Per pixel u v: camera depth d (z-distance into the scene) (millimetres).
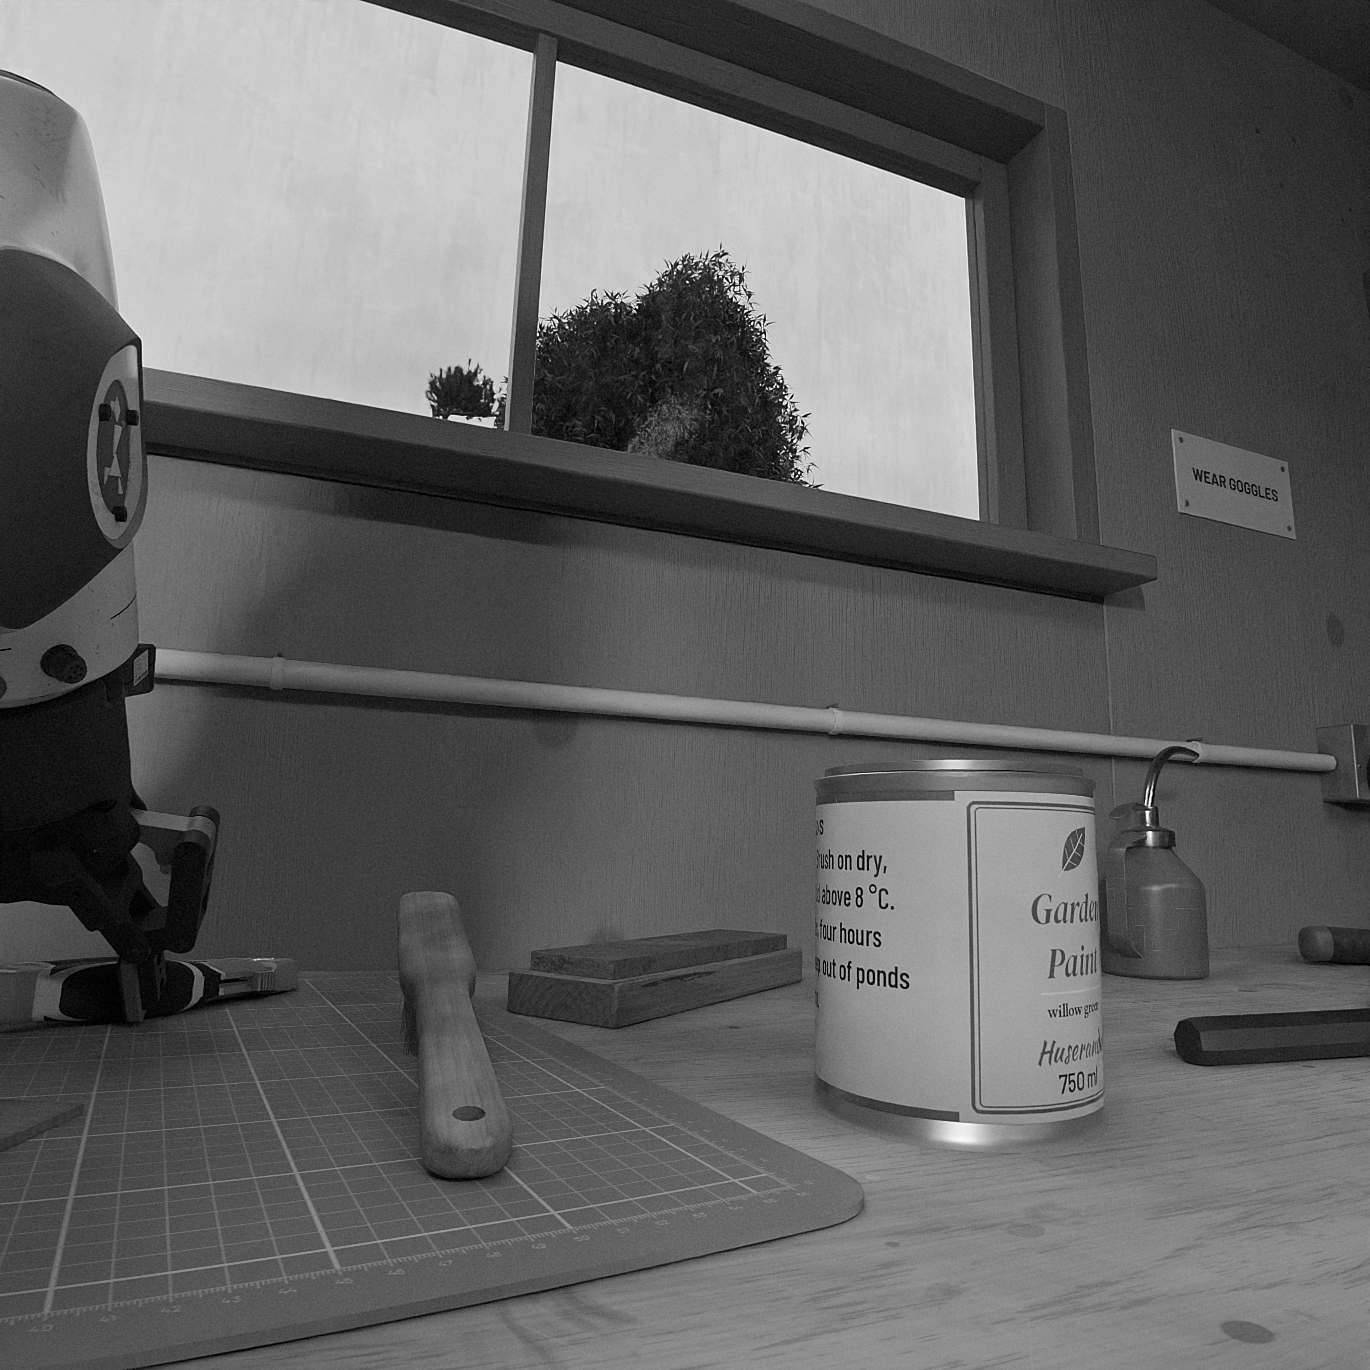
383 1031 407
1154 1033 457
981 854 284
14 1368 134
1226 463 1046
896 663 832
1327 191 1233
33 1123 243
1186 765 951
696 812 738
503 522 715
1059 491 966
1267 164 1186
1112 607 945
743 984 559
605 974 464
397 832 651
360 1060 351
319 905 625
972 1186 240
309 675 625
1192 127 1134
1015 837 285
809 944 758
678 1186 228
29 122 224
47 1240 179
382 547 677
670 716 725
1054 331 991
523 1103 300
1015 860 284
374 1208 207
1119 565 860
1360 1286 179
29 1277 163
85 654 294
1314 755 1003
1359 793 990
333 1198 212
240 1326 152
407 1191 218
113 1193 206
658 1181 231
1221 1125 296
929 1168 254
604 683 726
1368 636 1106
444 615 687
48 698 301
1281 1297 175
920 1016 281
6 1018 357
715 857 738
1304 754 997
